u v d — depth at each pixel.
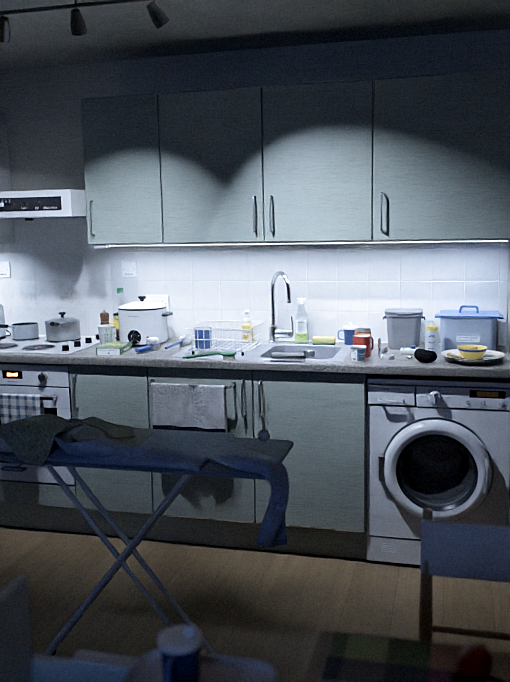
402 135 3.308
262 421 3.397
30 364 3.661
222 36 3.459
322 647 1.409
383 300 3.748
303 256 3.817
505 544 1.740
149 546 3.627
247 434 3.425
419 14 3.153
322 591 3.154
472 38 3.471
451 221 3.310
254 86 3.756
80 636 2.848
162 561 3.464
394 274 3.715
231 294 3.943
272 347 3.705
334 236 3.450
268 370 3.333
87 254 4.117
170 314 3.848
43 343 3.941
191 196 3.593
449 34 3.493
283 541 2.070
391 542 3.353
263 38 3.513
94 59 3.887
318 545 3.488
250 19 3.177
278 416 3.375
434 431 3.182
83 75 3.974
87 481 3.673
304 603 3.058
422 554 1.789
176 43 3.576
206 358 3.446
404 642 1.413
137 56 3.838
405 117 3.293
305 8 3.028
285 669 2.612
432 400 3.182
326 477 3.361
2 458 2.262
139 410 3.545
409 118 3.290
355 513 3.352
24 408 3.627
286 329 3.784
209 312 3.989
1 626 1.293
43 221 4.154
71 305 4.188
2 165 4.092
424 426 3.191
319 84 3.365
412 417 3.242
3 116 4.092
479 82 3.196
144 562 2.422
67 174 4.082
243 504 3.482
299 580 3.254
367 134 3.345
